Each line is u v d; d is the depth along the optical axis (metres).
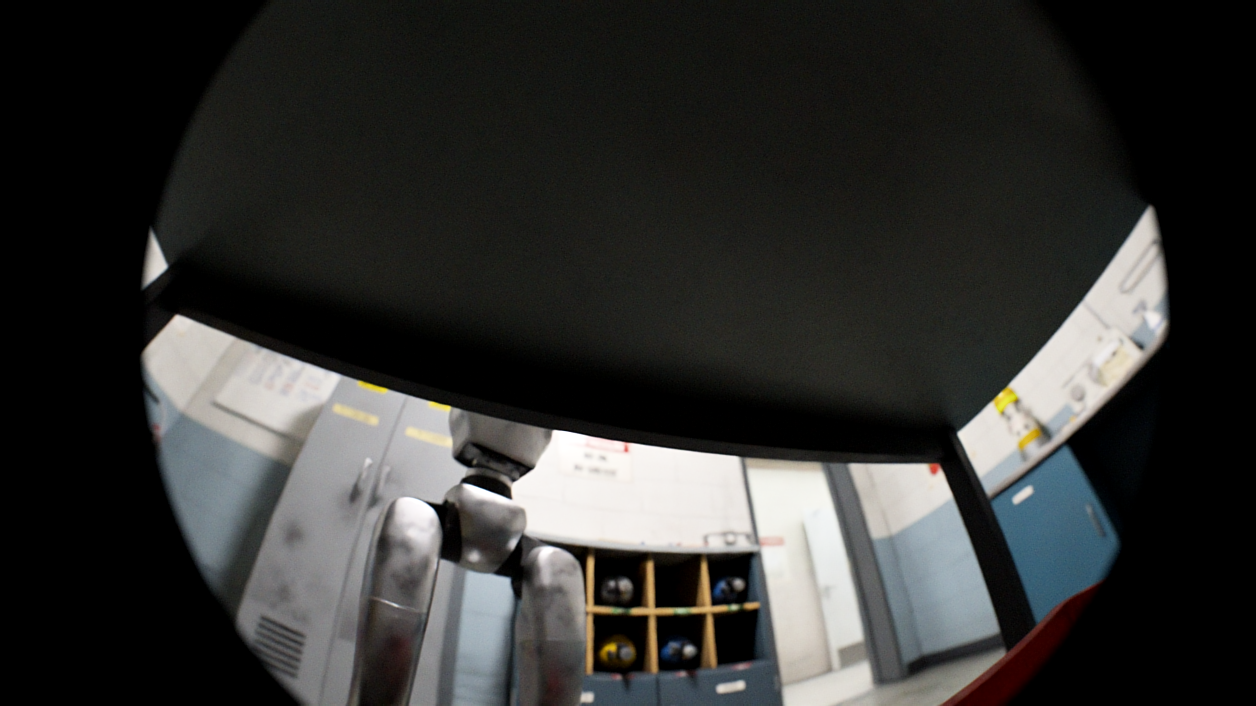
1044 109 0.203
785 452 0.452
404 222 0.287
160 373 0.898
